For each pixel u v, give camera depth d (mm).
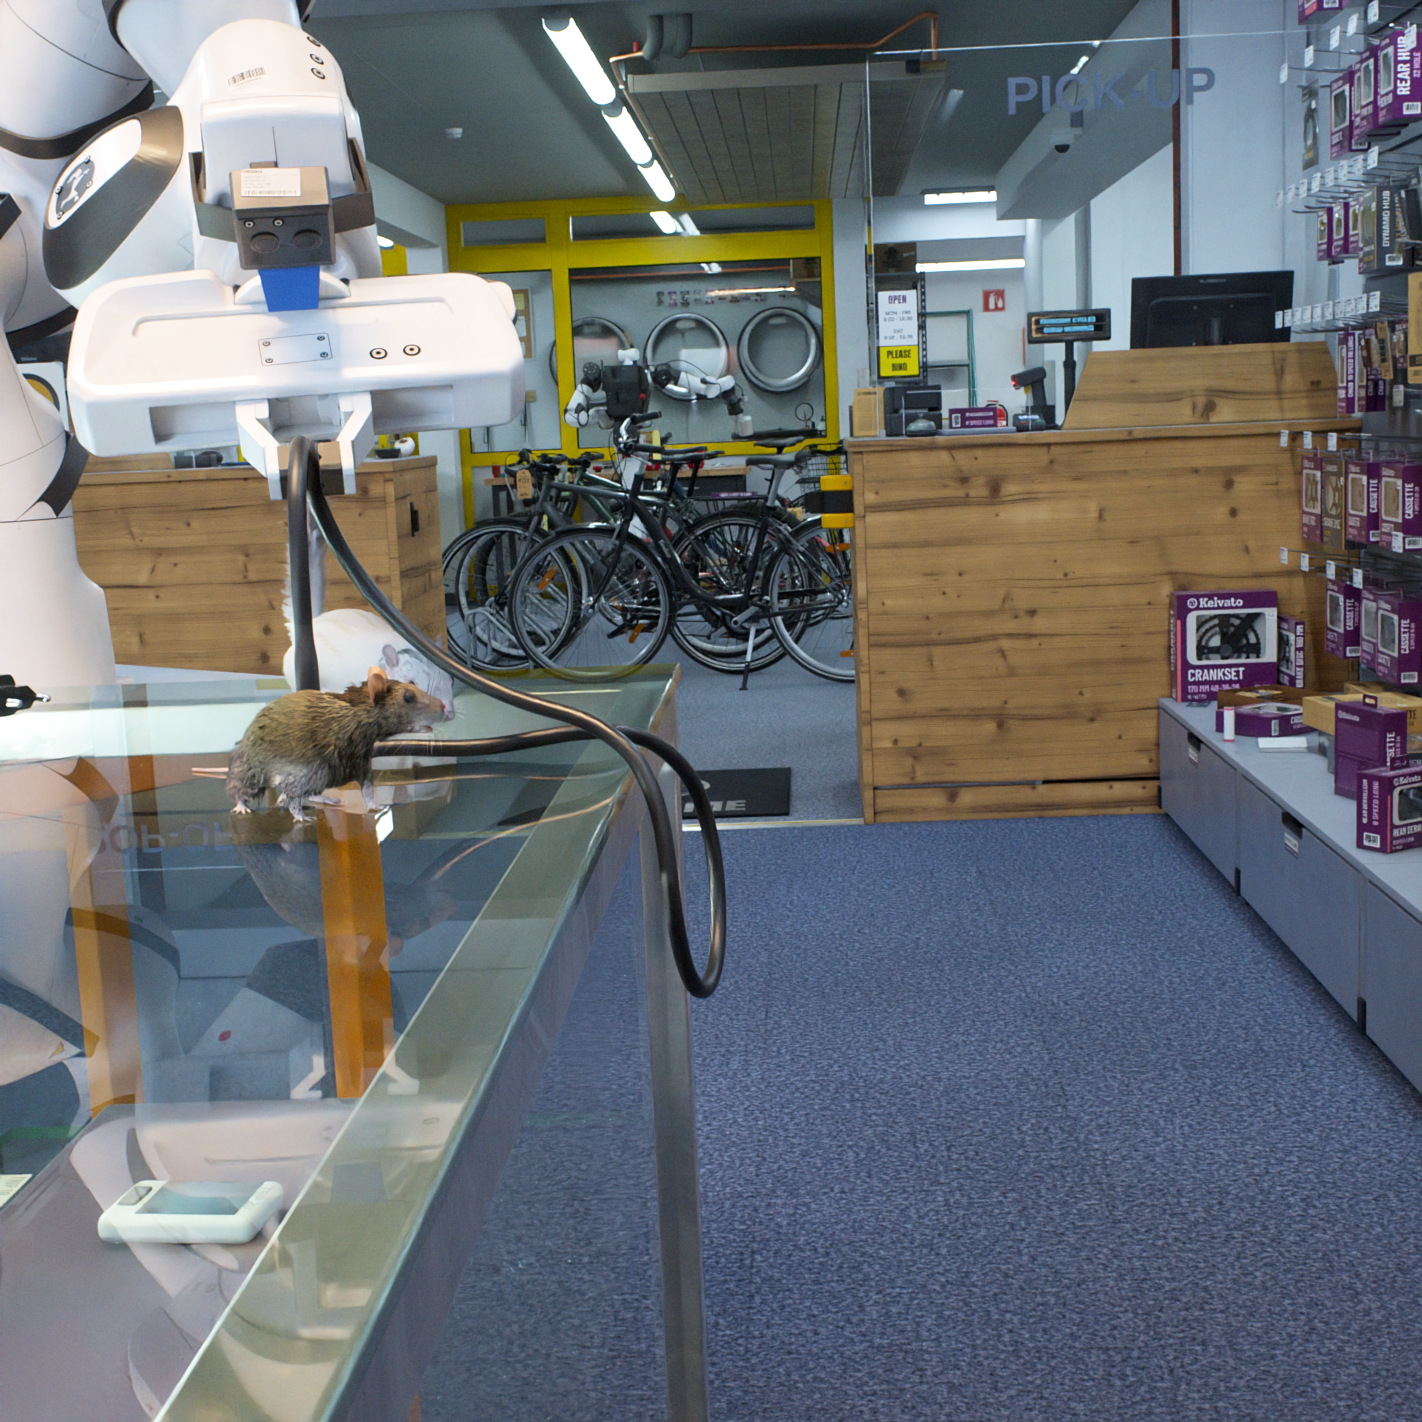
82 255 997
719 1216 2855
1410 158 4768
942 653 5407
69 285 1010
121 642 5497
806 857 5117
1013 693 5416
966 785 5494
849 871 4942
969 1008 3782
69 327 1560
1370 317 4949
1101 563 5351
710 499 8655
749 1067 3498
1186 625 5268
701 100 7368
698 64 7888
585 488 8845
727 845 5300
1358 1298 2511
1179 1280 2584
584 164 10832
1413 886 3258
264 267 885
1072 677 5402
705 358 16498
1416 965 3136
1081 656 5392
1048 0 6927
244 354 892
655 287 16425
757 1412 2292
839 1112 3255
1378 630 4582
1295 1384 2301
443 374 896
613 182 11720
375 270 966
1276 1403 2260
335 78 1016
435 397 913
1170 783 5252
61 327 1540
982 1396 2305
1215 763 4652
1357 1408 2241
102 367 879
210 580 5460
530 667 8942
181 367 883
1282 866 4017
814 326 16238
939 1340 2448
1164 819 5383
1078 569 5356
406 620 892
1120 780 5710
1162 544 5336
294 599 804
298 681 806
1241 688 5169
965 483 5333
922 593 5384
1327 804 3926
